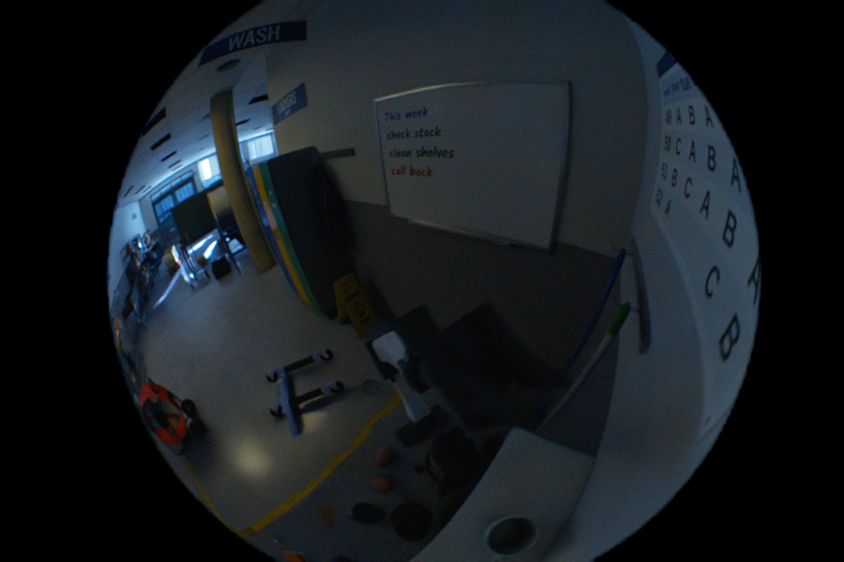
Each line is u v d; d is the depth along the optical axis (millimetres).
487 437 717
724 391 67
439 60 848
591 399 573
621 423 302
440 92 946
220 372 1856
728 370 74
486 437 717
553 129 776
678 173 290
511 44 641
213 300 2966
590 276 1017
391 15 757
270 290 3089
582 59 527
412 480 604
